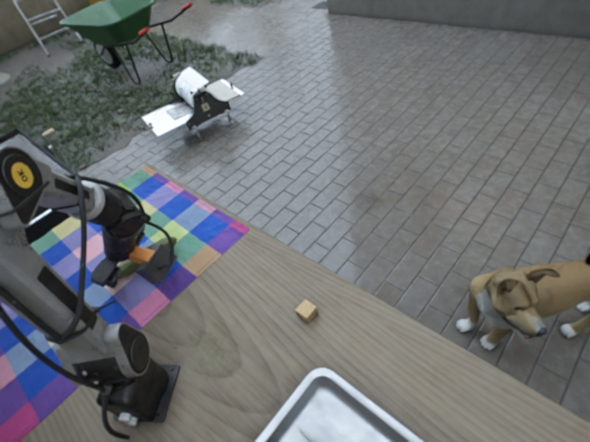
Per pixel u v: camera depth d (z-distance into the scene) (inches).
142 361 20.70
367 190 78.33
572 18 102.92
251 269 29.44
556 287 43.05
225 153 97.77
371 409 19.90
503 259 61.25
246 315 26.66
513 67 100.37
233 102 116.46
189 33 170.47
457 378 21.24
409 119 92.91
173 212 35.95
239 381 23.47
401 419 20.36
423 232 68.08
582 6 99.89
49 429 23.62
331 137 93.84
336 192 79.67
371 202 75.72
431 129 88.50
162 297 29.13
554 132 79.86
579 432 18.52
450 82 101.08
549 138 78.87
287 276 28.33
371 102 101.57
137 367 20.10
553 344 50.92
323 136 94.78
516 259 60.81
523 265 59.84
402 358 22.58
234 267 29.90
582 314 52.92
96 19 143.87
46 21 210.49
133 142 110.87
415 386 21.37
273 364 23.81
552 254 60.22
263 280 28.49
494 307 41.55
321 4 163.60
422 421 20.11
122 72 152.00
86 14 142.70
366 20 141.98
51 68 172.55
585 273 42.95
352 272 64.99
